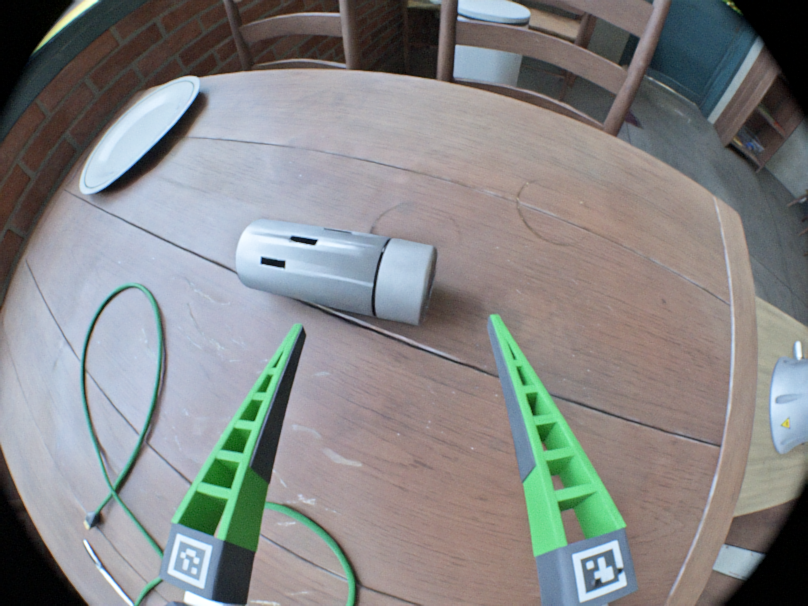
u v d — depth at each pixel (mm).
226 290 223
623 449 163
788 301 860
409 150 263
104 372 203
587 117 445
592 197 237
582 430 172
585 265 214
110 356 208
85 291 239
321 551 153
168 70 522
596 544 56
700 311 192
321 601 137
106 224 274
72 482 158
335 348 202
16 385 198
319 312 212
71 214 301
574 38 957
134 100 424
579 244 221
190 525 70
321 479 172
